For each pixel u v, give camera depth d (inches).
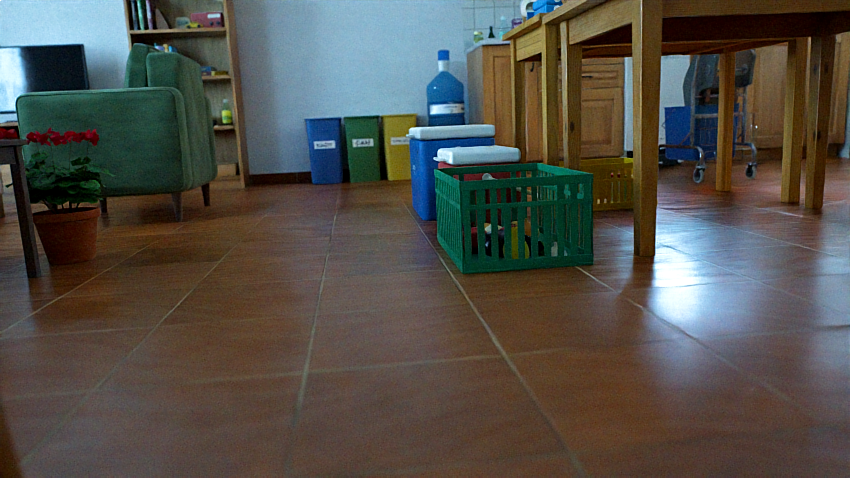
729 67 116.80
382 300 57.37
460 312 52.63
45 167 78.36
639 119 66.87
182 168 113.03
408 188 154.94
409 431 32.73
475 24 187.60
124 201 157.51
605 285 58.70
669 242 76.40
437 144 100.39
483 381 38.53
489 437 31.71
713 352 41.31
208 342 48.22
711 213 95.97
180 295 62.73
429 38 186.91
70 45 168.28
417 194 108.38
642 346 42.98
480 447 30.79
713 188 125.77
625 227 87.83
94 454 31.97
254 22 181.14
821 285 55.26
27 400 39.06
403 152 178.44
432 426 33.15
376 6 183.86
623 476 27.73
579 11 80.69
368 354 44.03
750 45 110.08
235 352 45.74
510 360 41.66
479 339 45.93
